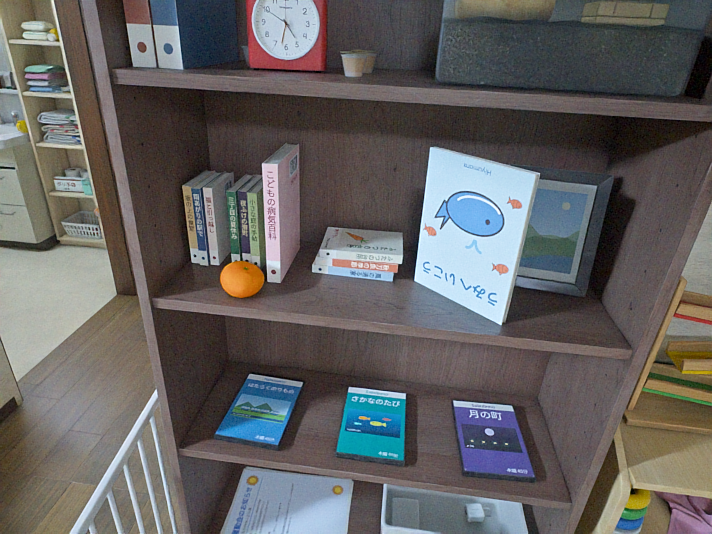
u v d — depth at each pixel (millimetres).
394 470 885
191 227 834
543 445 955
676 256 606
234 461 904
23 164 3057
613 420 736
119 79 601
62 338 2441
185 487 963
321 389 1073
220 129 895
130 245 705
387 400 1031
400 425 967
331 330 1073
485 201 685
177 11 599
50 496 1642
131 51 626
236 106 872
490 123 828
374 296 788
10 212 3150
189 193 805
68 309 2682
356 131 864
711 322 819
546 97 546
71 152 3380
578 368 872
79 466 1756
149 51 623
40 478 1704
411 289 814
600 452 769
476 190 692
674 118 539
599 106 544
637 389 901
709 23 580
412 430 975
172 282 800
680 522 1013
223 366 1118
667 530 997
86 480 1705
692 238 592
